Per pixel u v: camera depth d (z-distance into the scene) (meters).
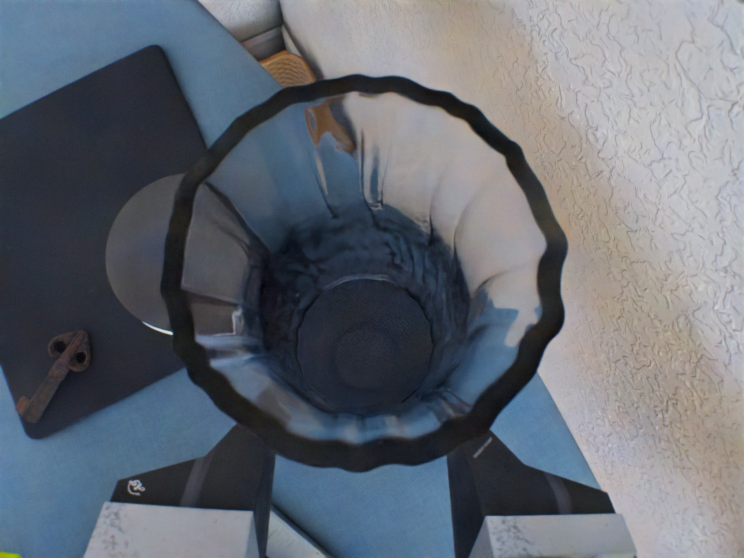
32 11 0.326
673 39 0.244
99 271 0.287
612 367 0.473
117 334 0.281
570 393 0.605
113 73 0.312
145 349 0.279
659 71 0.263
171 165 0.301
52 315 0.282
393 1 0.551
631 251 0.364
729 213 0.262
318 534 0.265
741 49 0.211
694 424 0.382
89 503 0.266
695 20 0.226
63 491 0.267
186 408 0.277
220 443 0.150
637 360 0.424
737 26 0.208
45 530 0.262
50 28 0.323
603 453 0.589
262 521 0.143
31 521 0.263
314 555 0.251
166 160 0.301
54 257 0.289
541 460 0.274
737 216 0.258
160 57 0.315
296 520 0.266
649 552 0.585
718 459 0.369
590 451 0.628
